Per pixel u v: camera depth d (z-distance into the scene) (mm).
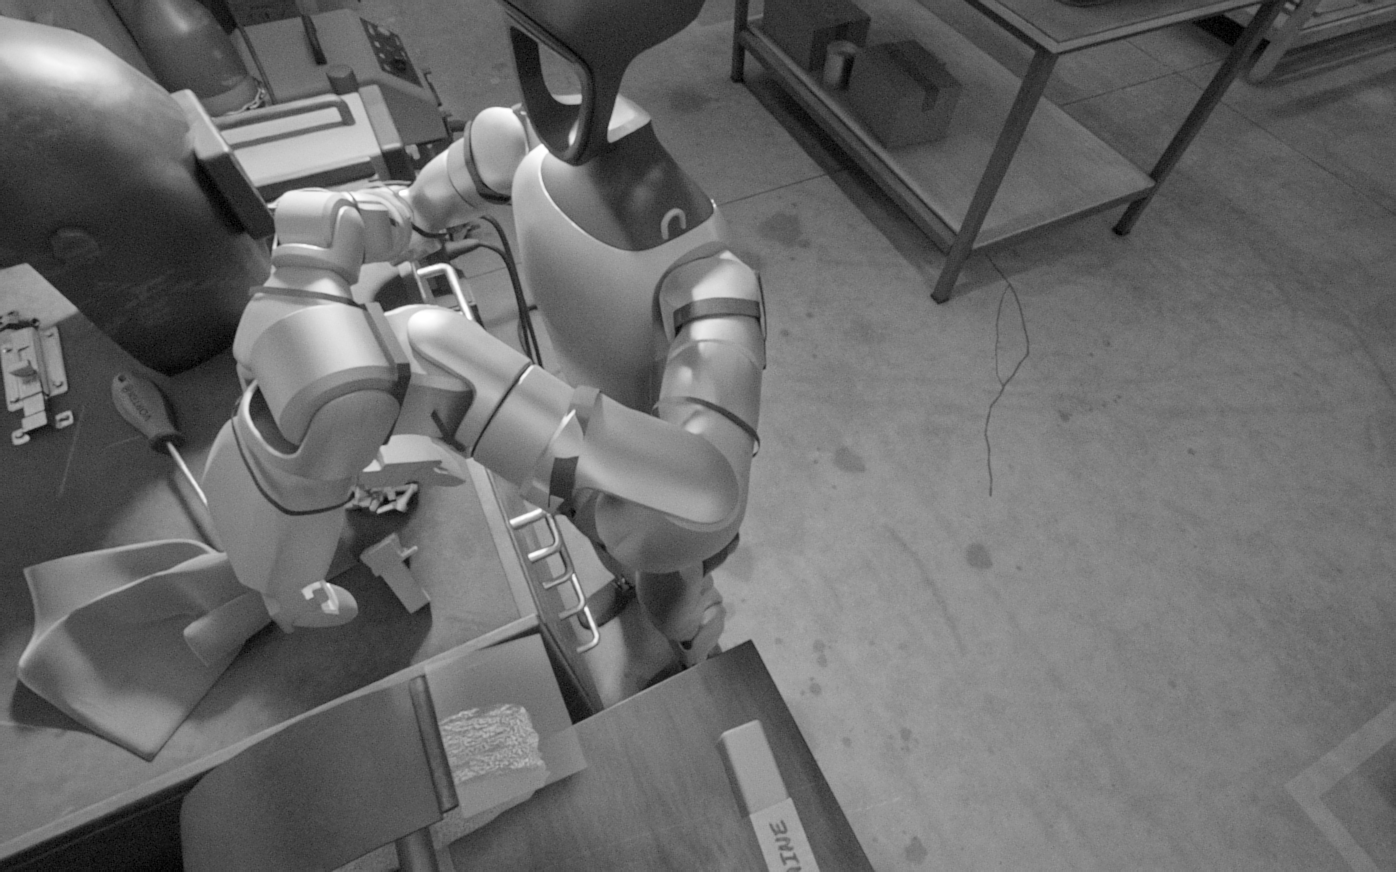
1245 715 1417
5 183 462
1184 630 1515
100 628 499
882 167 2093
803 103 2313
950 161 2103
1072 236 2252
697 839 502
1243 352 1989
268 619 513
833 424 1794
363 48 1667
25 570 521
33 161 467
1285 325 2058
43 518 570
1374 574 1607
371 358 278
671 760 530
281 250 495
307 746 284
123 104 510
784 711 554
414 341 302
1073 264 2176
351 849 265
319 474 297
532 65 453
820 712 1391
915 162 2093
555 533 734
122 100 509
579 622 1475
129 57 1673
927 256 2172
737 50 2590
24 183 468
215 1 2462
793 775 528
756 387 421
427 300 773
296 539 312
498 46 2788
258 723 489
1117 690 1437
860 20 2297
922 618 1509
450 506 590
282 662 513
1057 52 1429
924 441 1774
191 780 450
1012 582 1564
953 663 1456
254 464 302
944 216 1954
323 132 962
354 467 306
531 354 1427
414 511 587
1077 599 1547
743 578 1546
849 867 495
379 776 281
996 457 1754
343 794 275
